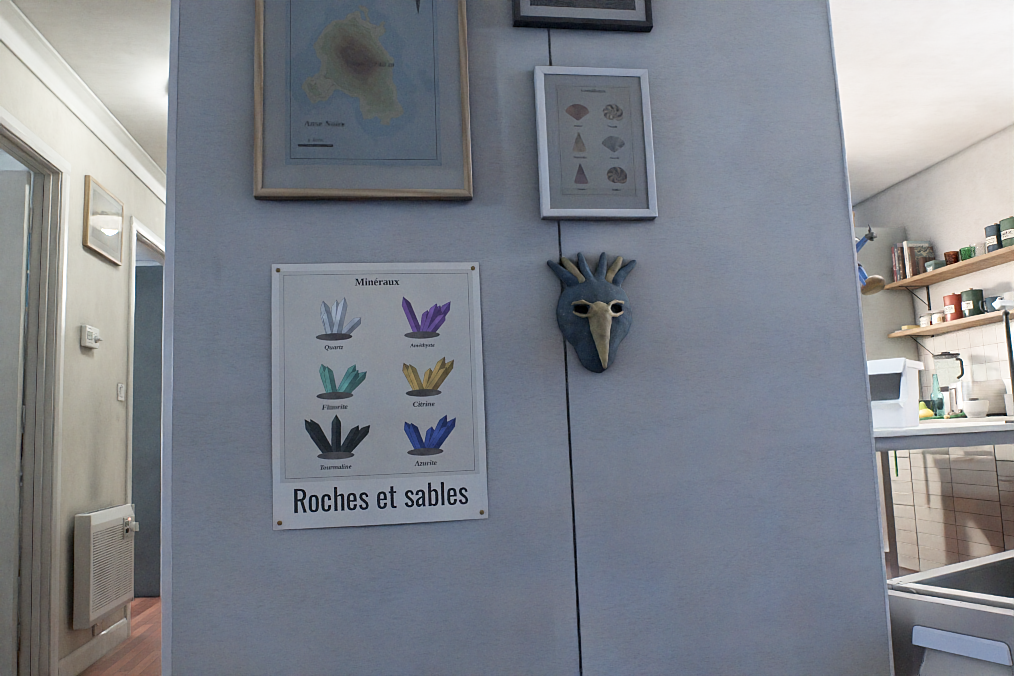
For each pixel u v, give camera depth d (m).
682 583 1.467
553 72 1.536
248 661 1.338
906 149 4.260
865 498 1.544
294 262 1.437
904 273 4.586
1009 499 3.303
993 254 3.806
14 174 2.959
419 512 1.409
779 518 1.512
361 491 1.399
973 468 3.516
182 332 1.392
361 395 1.421
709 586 1.474
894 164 4.510
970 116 3.808
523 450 1.455
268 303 1.421
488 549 1.423
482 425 1.447
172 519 1.349
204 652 1.329
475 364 1.460
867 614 1.514
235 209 1.433
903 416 2.794
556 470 1.460
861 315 1.592
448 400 1.444
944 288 4.481
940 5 2.751
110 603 3.210
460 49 1.514
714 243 1.565
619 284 1.500
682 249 1.553
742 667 1.464
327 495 1.390
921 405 4.242
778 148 1.614
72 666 2.987
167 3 2.550
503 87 1.541
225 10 1.478
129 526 3.449
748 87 1.622
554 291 1.503
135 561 4.603
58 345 2.961
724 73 1.618
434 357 1.450
